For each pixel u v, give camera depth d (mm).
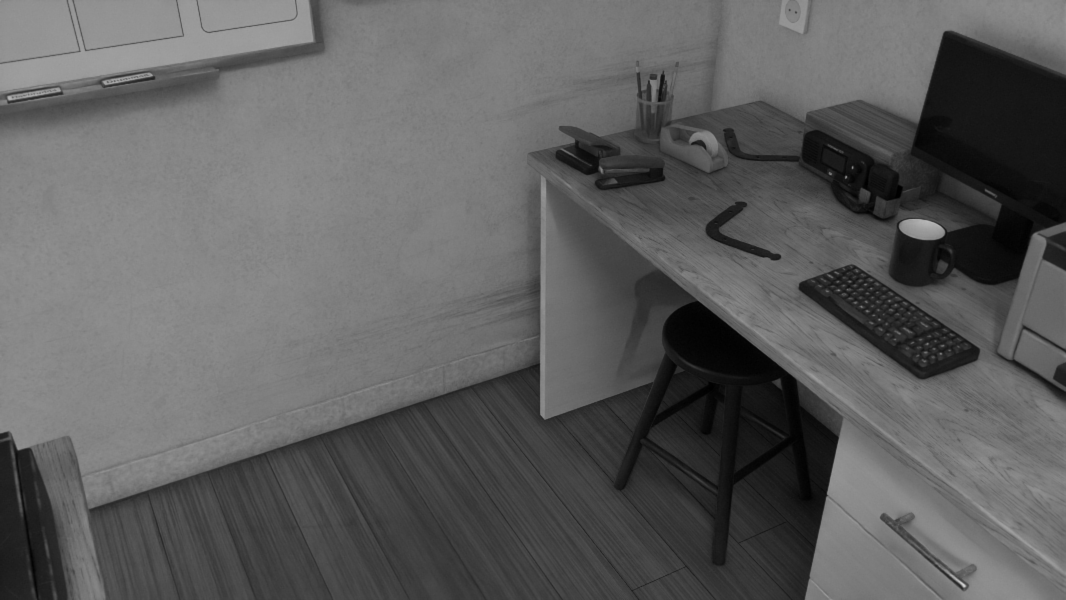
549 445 2482
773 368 2001
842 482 1551
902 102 2053
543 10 2251
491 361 2676
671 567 2148
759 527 2247
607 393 2632
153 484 2346
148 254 2078
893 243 1722
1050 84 1582
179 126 1982
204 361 2263
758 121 2327
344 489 2351
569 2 2273
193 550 2191
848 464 1526
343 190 2225
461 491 2345
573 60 2353
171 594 2088
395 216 2323
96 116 1897
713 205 1970
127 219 2021
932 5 1925
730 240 1845
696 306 2194
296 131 2105
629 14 2367
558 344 2459
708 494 2336
